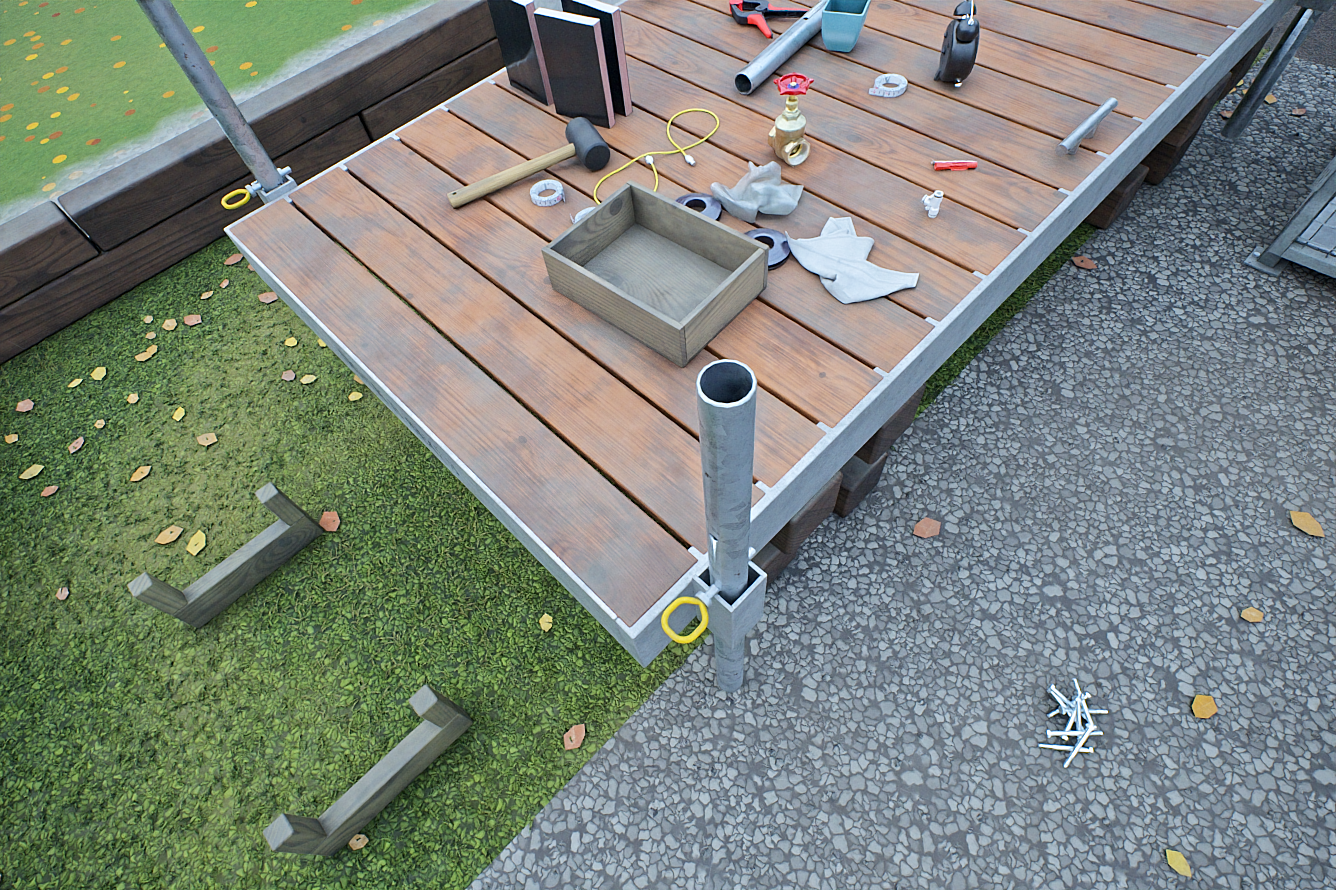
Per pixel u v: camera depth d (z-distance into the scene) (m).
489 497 1.003
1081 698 1.206
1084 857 1.125
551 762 1.286
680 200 1.276
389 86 2.360
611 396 1.065
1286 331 1.648
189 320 2.053
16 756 1.392
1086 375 1.636
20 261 1.923
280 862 1.239
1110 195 1.810
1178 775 1.175
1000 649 1.315
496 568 1.515
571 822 1.228
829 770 1.233
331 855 1.225
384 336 1.185
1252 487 1.443
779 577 1.433
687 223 1.168
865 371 1.042
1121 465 1.500
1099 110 1.255
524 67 1.496
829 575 1.430
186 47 1.202
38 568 1.633
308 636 1.467
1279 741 1.187
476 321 1.183
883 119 1.380
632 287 1.181
